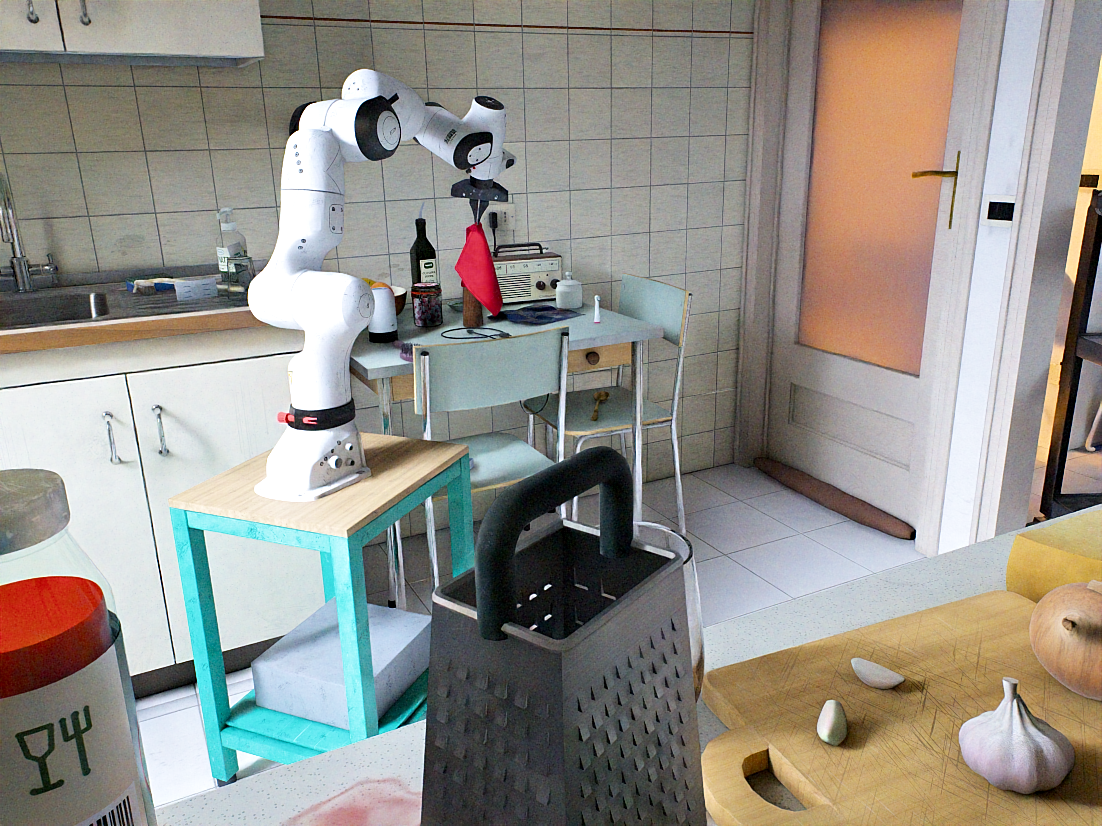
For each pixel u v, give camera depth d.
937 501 2.591
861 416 2.945
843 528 2.860
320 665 1.749
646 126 2.880
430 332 2.333
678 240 3.052
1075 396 2.507
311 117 1.618
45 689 0.348
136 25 1.889
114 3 1.862
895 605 0.670
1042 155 2.162
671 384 3.201
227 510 1.556
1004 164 2.264
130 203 2.263
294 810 0.482
